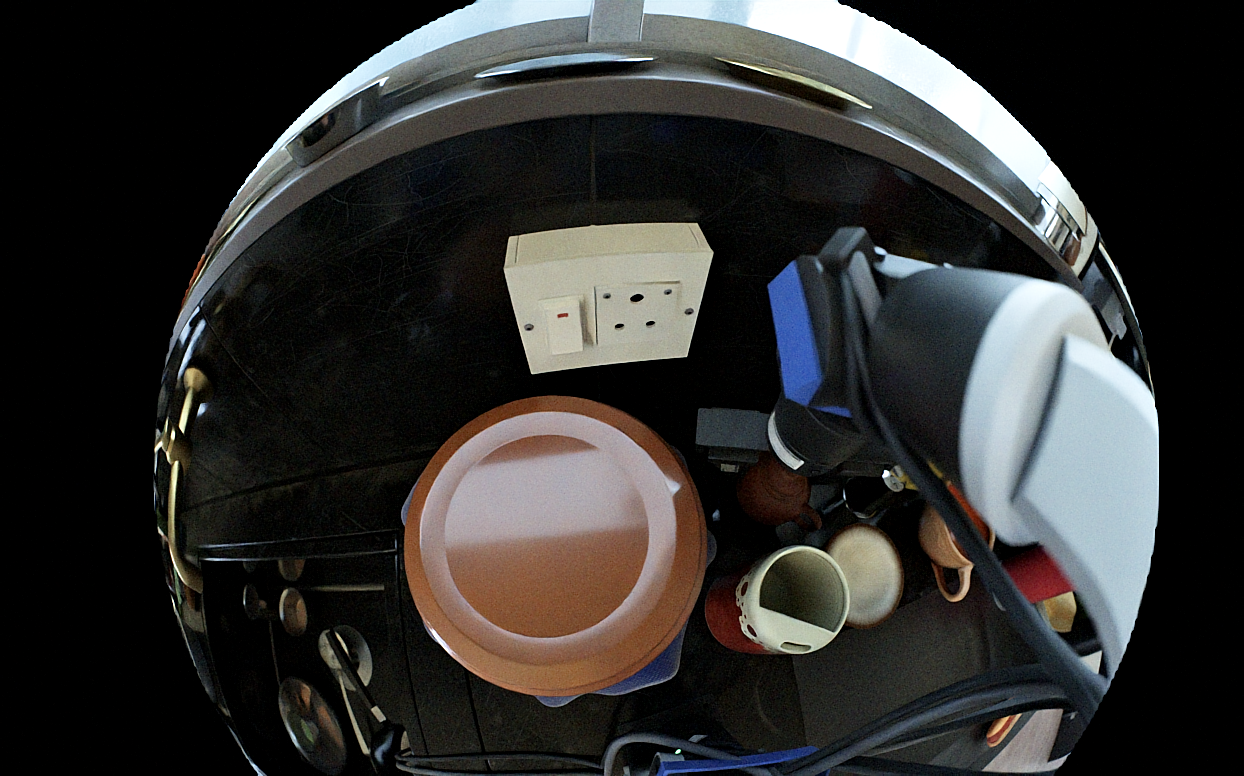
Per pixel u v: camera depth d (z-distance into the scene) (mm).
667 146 143
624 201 172
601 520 222
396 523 336
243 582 372
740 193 175
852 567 346
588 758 272
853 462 253
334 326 183
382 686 442
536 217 169
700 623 332
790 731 294
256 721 229
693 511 229
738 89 106
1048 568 265
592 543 216
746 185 170
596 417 244
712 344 306
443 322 220
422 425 322
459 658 188
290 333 166
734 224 196
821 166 155
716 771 170
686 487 234
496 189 146
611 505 226
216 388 152
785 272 129
